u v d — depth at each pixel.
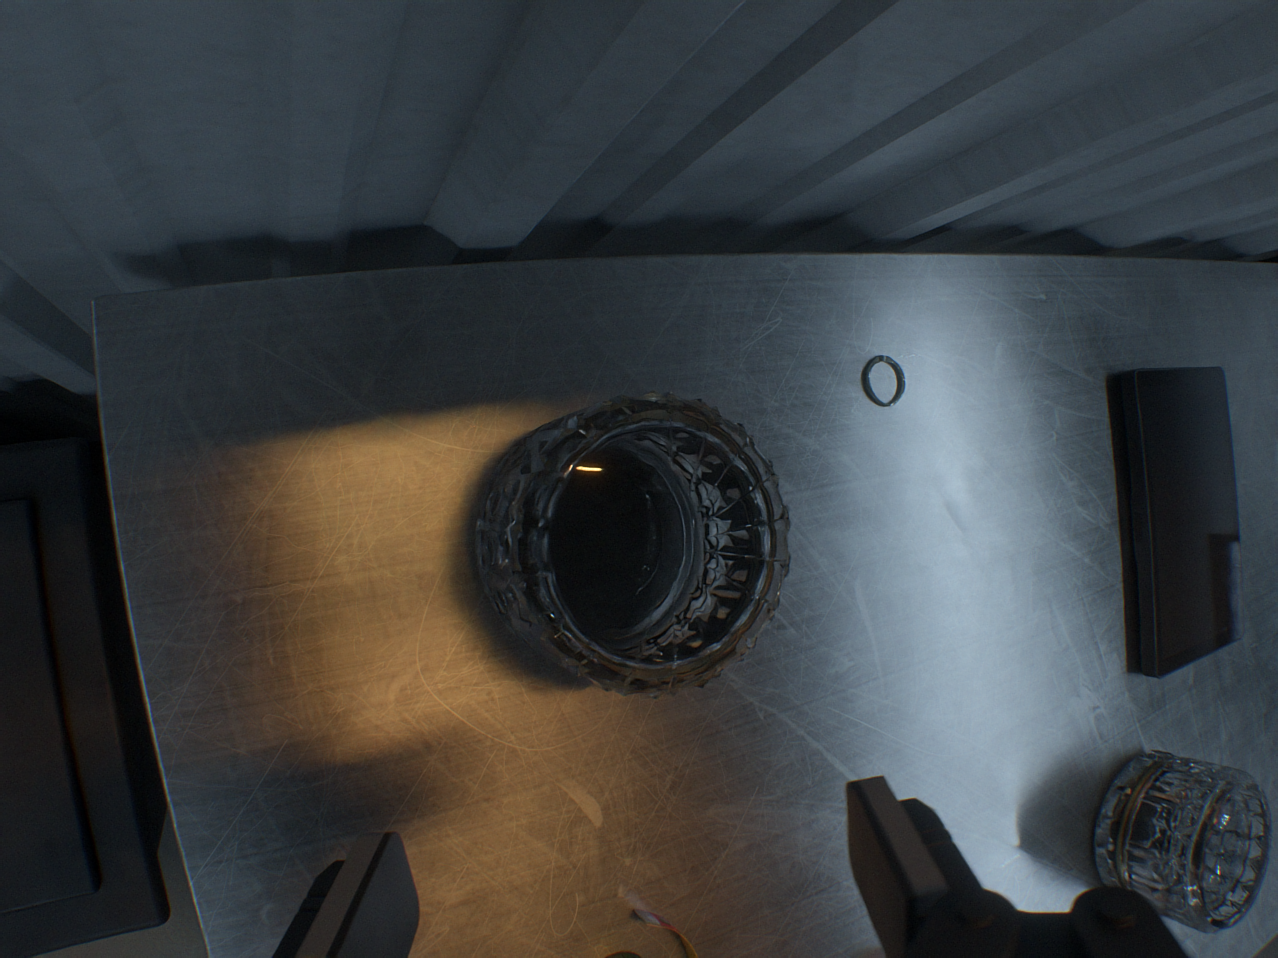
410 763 0.358
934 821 0.129
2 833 0.478
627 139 0.341
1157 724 0.597
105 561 0.605
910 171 0.436
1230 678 0.652
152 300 0.324
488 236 0.383
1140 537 0.582
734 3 0.202
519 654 0.384
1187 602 0.594
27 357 0.424
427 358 0.375
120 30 0.187
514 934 0.371
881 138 0.366
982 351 0.527
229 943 0.315
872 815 0.128
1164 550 0.581
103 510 0.625
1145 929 0.089
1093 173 0.446
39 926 0.490
